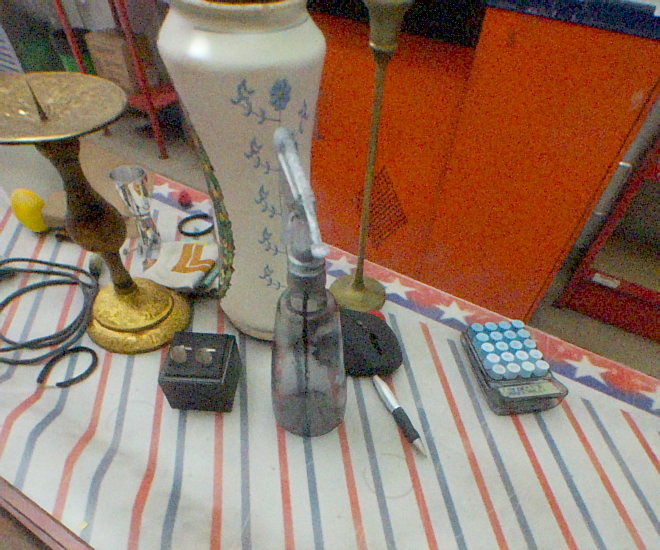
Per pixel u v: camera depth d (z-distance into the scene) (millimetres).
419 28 958
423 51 1011
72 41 2136
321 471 385
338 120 1242
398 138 1186
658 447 411
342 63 1127
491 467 393
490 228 1197
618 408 436
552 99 923
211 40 257
